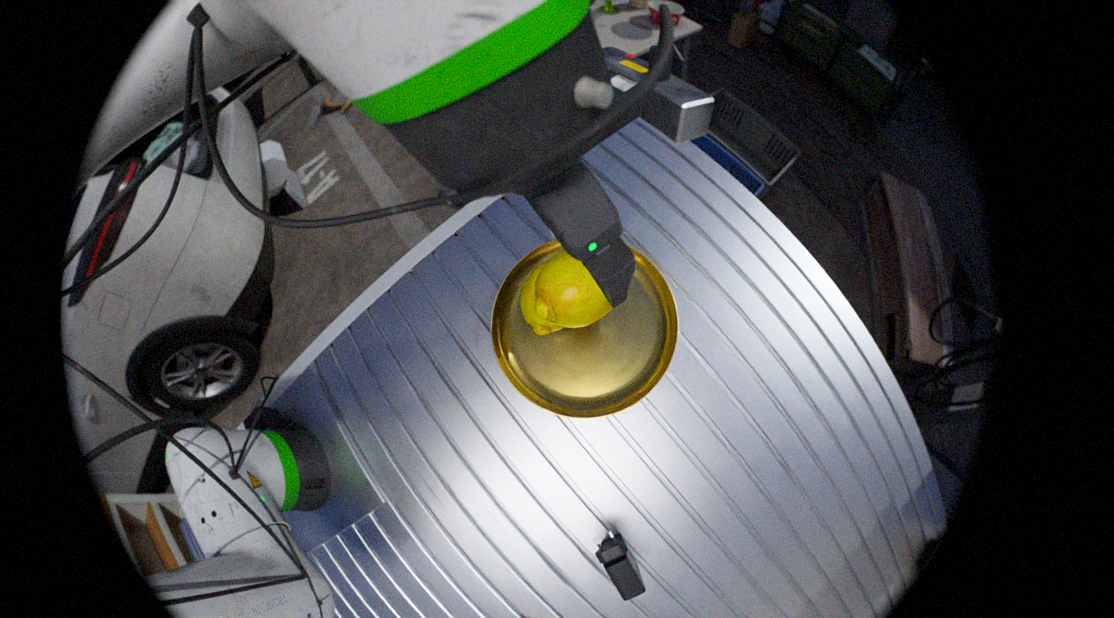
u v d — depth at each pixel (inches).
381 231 57.71
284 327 55.98
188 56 2.43
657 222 18.85
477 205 21.10
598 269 7.29
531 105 3.77
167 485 51.26
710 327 16.70
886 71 29.61
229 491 6.00
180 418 4.74
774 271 16.92
